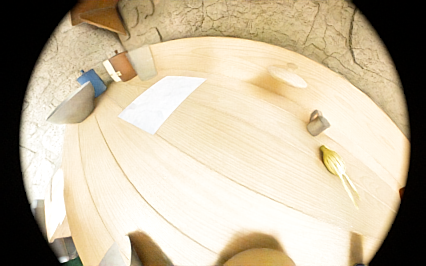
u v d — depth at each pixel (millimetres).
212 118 197
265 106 223
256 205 114
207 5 141
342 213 80
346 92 117
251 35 177
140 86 312
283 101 243
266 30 149
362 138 136
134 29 258
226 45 213
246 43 185
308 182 123
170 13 176
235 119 196
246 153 156
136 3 142
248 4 111
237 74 281
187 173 139
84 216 75
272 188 125
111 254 55
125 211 99
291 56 153
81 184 106
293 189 120
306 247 69
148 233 88
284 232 88
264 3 95
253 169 142
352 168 123
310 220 90
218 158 152
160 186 127
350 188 100
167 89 269
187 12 167
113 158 146
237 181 133
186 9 159
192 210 112
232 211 111
